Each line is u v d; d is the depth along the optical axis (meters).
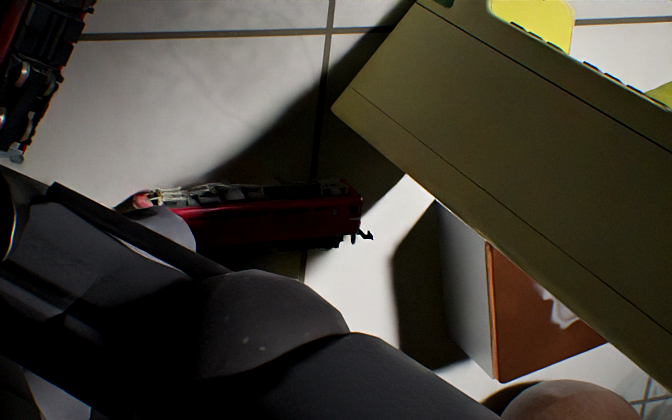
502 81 0.416
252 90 0.463
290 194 0.474
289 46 0.461
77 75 0.431
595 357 0.606
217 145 0.466
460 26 0.447
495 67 0.422
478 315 0.518
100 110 0.440
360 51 0.475
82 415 0.153
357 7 0.467
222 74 0.455
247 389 0.093
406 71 0.455
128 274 0.104
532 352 0.520
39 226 0.107
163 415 0.095
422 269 0.535
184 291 0.101
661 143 0.357
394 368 0.093
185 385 0.095
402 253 0.527
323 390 0.090
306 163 0.487
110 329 0.100
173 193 0.454
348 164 0.495
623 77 0.537
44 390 0.148
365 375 0.091
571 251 0.359
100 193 0.454
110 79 0.437
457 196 0.403
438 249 0.534
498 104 0.412
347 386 0.090
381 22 0.474
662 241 0.339
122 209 0.461
